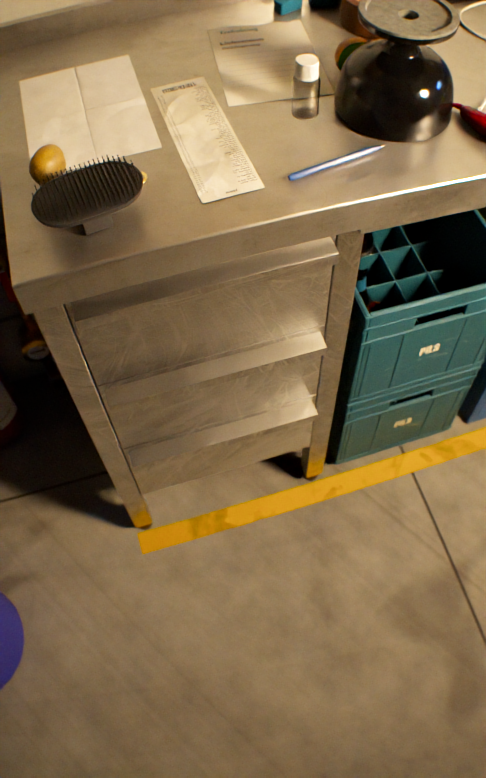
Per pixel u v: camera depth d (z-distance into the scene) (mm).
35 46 976
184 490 1566
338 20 988
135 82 909
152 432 1148
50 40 981
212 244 766
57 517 1536
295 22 982
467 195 821
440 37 717
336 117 857
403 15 761
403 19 740
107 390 996
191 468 1312
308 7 1010
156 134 846
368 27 733
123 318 824
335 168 805
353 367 1230
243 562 1476
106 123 862
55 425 1658
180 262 775
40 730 1296
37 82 922
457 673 1338
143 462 1167
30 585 1455
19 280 727
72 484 1578
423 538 1492
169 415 1118
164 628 1405
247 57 932
